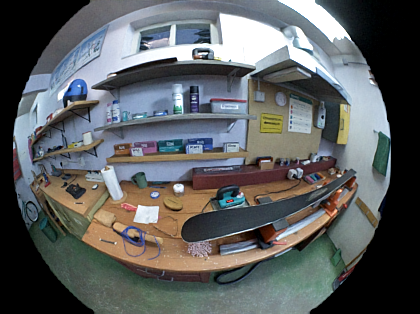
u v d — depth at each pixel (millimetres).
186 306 381
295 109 682
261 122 714
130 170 807
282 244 298
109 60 477
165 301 407
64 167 742
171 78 604
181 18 473
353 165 507
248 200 635
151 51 513
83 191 546
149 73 476
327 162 789
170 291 532
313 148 824
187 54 549
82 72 445
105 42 386
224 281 654
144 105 651
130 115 618
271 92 640
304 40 287
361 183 334
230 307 348
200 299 468
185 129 729
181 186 690
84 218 411
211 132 746
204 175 720
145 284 548
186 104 673
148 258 311
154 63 398
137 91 611
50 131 542
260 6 270
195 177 713
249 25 440
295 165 772
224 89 650
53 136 579
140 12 314
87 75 475
